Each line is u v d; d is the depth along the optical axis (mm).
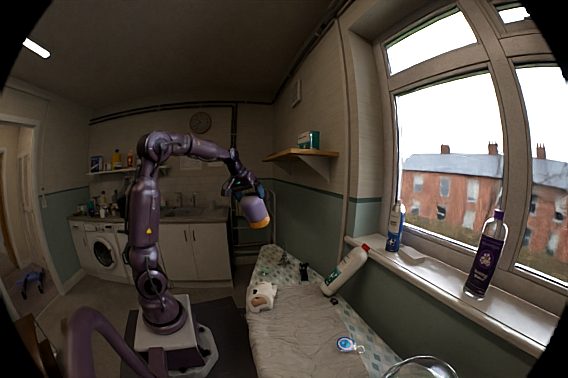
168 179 1947
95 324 62
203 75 1541
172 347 233
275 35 1012
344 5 530
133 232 252
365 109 658
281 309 522
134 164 1765
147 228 277
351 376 244
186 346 251
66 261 826
